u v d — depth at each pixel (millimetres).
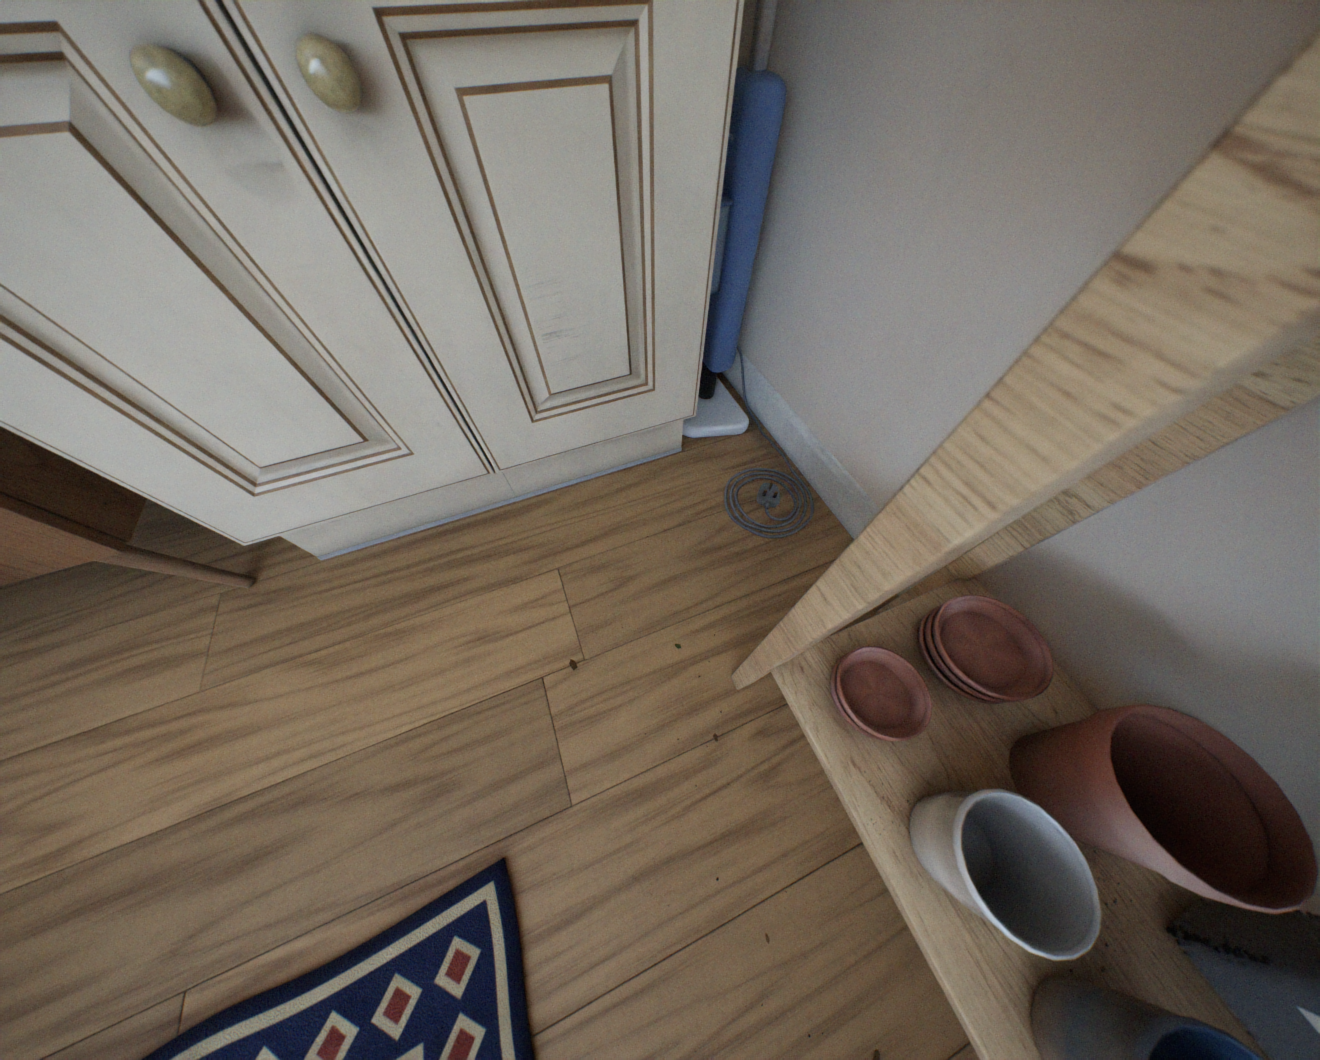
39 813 527
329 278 366
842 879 489
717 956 453
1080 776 307
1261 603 318
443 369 477
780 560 735
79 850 506
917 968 447
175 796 537
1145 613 388
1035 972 310
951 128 406
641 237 445
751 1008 431
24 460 442
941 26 387
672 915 472
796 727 582
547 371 533
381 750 566
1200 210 80
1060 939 267
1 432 431
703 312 550
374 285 384
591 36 313
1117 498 328
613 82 335
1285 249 73
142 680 620
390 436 527
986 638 419
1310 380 229
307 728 582
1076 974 310
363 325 407
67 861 500
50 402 362
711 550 747
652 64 332
